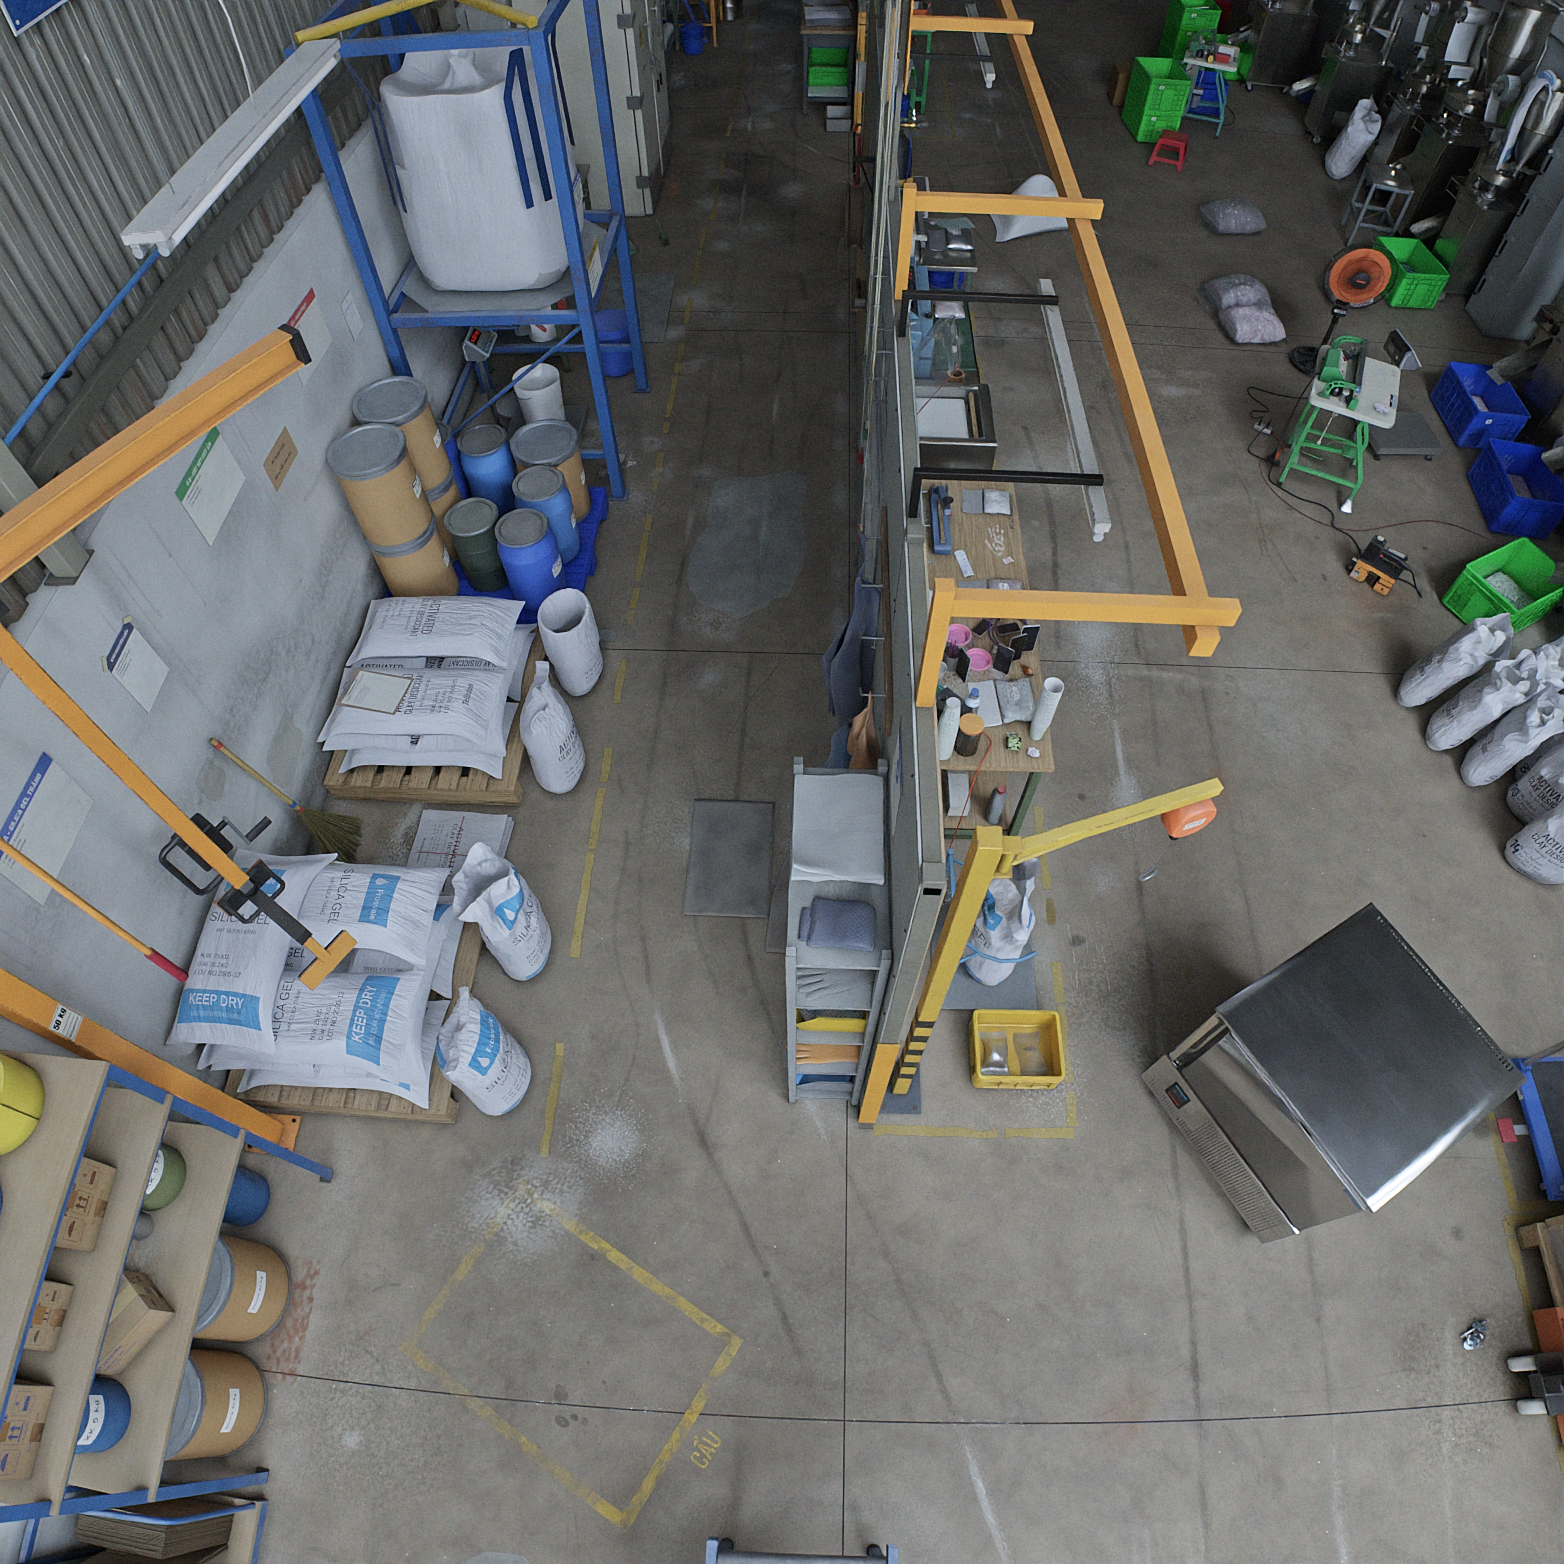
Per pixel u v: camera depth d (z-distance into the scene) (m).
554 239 4.784
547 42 3.790
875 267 4.366
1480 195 6.704
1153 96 8.515
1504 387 6.269
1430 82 7.521
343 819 4.446
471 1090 3.460
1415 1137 2.875
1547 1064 3.729
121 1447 2.509
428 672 4.484
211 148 2.223
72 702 2.115
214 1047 3.439
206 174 2.134
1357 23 8.444
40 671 2.010
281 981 3.512
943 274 6.765
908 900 2.210
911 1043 3.309
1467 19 6.741
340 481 4.447
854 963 2.586
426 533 4.819
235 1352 3.308
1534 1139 3.573
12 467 2.562
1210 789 2.239
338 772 4.607
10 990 2.364
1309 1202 3.061
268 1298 3.296
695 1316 3.446
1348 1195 2.845
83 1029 2.648
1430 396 6.576
